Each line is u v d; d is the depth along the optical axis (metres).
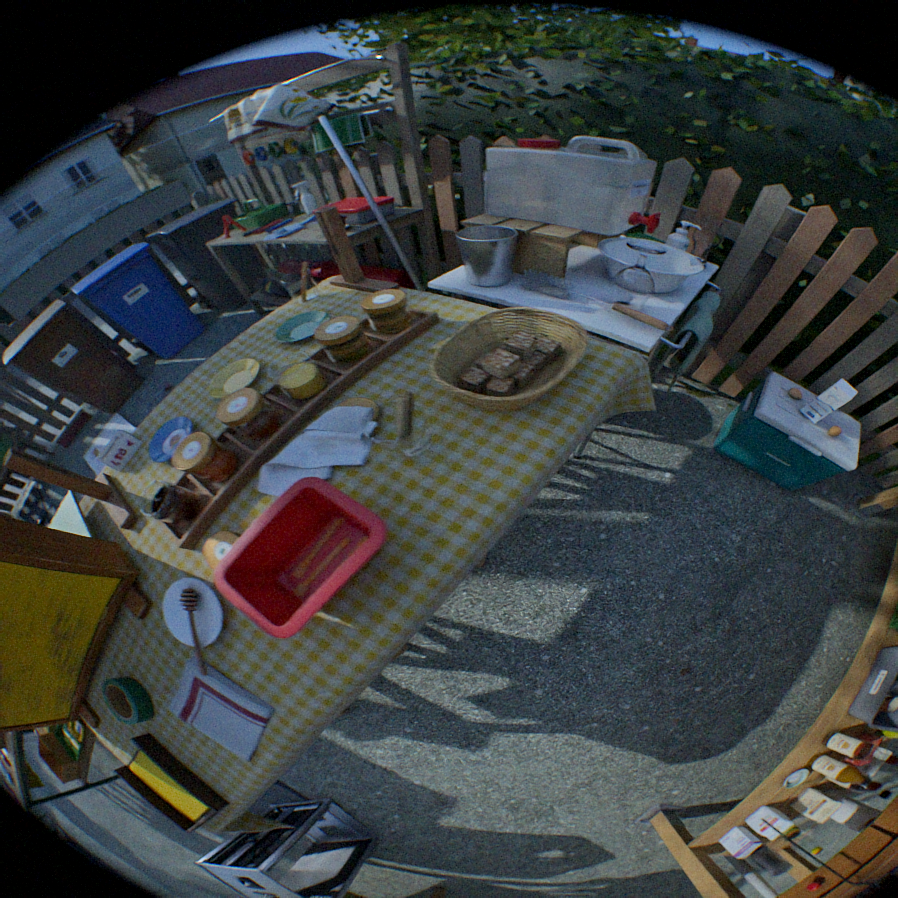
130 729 0.254
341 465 0.432
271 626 0.282
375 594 0.375
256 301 1.569
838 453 0.893
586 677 0.982
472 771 0.833
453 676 0.984
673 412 1.361
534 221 0.550
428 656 1.010
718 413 1.366
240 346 0.541
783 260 0.645
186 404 0.491
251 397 0.387
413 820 0.714
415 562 0.389
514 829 0.705
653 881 0.479
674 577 1.109
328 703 0.320
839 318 0.708
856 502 1.204
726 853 0.394
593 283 0.661
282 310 0.577
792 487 1.189
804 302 0.740
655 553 1.142
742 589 1.085
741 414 1.132
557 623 1.056
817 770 0.493
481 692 0.963
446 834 0.685
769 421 0.962
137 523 0.403
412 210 0.908
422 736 0.890
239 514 0.413
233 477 0.404
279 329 0.534
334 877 0.333
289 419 0.459
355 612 0.367
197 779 0.230
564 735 0.896
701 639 1.021
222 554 0.377
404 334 0.501
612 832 0.681
